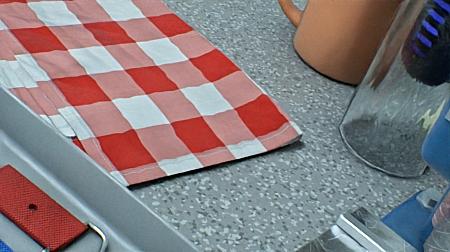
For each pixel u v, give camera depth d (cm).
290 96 57.1
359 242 38.2
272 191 47.6
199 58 54.8
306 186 49.1
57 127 44.5
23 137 42.1
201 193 45.3
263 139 50.8
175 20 57.9
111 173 43.4
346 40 58.9
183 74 53.0
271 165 49.7
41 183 41.2
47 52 49.8
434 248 33.2
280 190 47.9
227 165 48.2
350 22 58.1
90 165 39.7
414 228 45.6
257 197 46.7
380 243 37.8
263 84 57.2
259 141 50.6
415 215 46.6
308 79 60.0
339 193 49.7
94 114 46.4
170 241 38.0
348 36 58.7
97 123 45.8
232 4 65.8
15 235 37.9
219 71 54.1
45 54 49.6
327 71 60.6
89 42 52.3
